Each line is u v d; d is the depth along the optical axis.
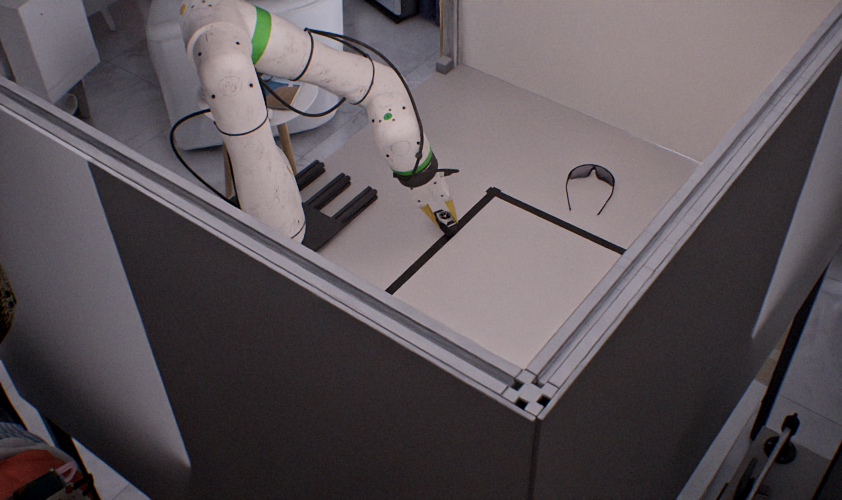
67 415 1.920
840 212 2.087
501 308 2.242
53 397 1.905
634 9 2.446
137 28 4.770
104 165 1.139
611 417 1.108
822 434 3.073
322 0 3.696
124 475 1.919
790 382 3.217
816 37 1.313
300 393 1.161
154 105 4.326
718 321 1.418
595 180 2.554
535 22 2.668
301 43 2.005
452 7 2.770
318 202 2.459
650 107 2.595
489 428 0.934
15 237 1.476
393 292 2.280
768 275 1.626
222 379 1.291
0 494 1.531
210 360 1.278
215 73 1.765
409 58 4.565
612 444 1.176
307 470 1.294
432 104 2.794
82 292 1.434
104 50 4.637
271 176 1.964
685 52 2.428
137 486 1.907
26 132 1.211
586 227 2.429
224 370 1.268
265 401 1.243
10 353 1.911
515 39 2.749
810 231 1.822
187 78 3.739
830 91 1.365
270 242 1.053
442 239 2.403
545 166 2.596
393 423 1.055
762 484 2.056
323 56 2.046
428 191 2.269
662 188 2.529
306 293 1.004
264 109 1.881
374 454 1.132
